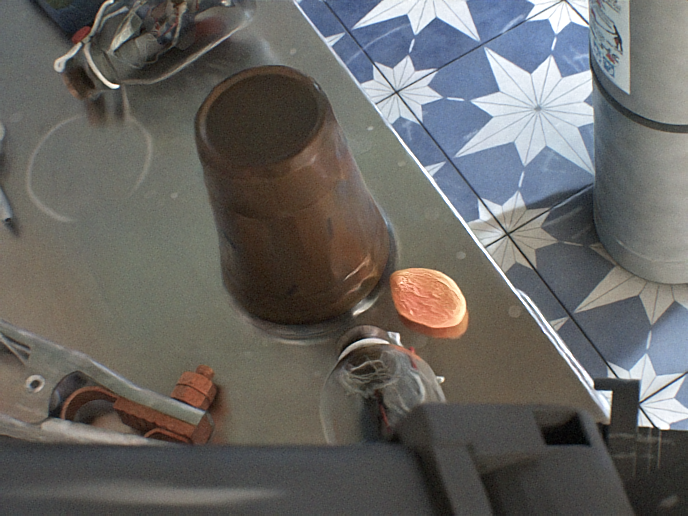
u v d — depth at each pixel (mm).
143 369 643
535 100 1749
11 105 759
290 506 237
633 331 1536
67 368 618
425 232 653
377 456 256
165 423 598
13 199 720
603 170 1465
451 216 655
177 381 635
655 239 1484
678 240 1473
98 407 636
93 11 778
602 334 1543
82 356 621
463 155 1724
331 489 245
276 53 738
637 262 1545
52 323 669
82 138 733
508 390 597
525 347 607
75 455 220
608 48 1250
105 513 215
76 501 214
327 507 241
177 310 658
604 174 1469
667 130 1288
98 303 670
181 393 607
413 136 1757
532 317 615
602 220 1566
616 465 441
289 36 743
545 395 592
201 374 617
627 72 1248
